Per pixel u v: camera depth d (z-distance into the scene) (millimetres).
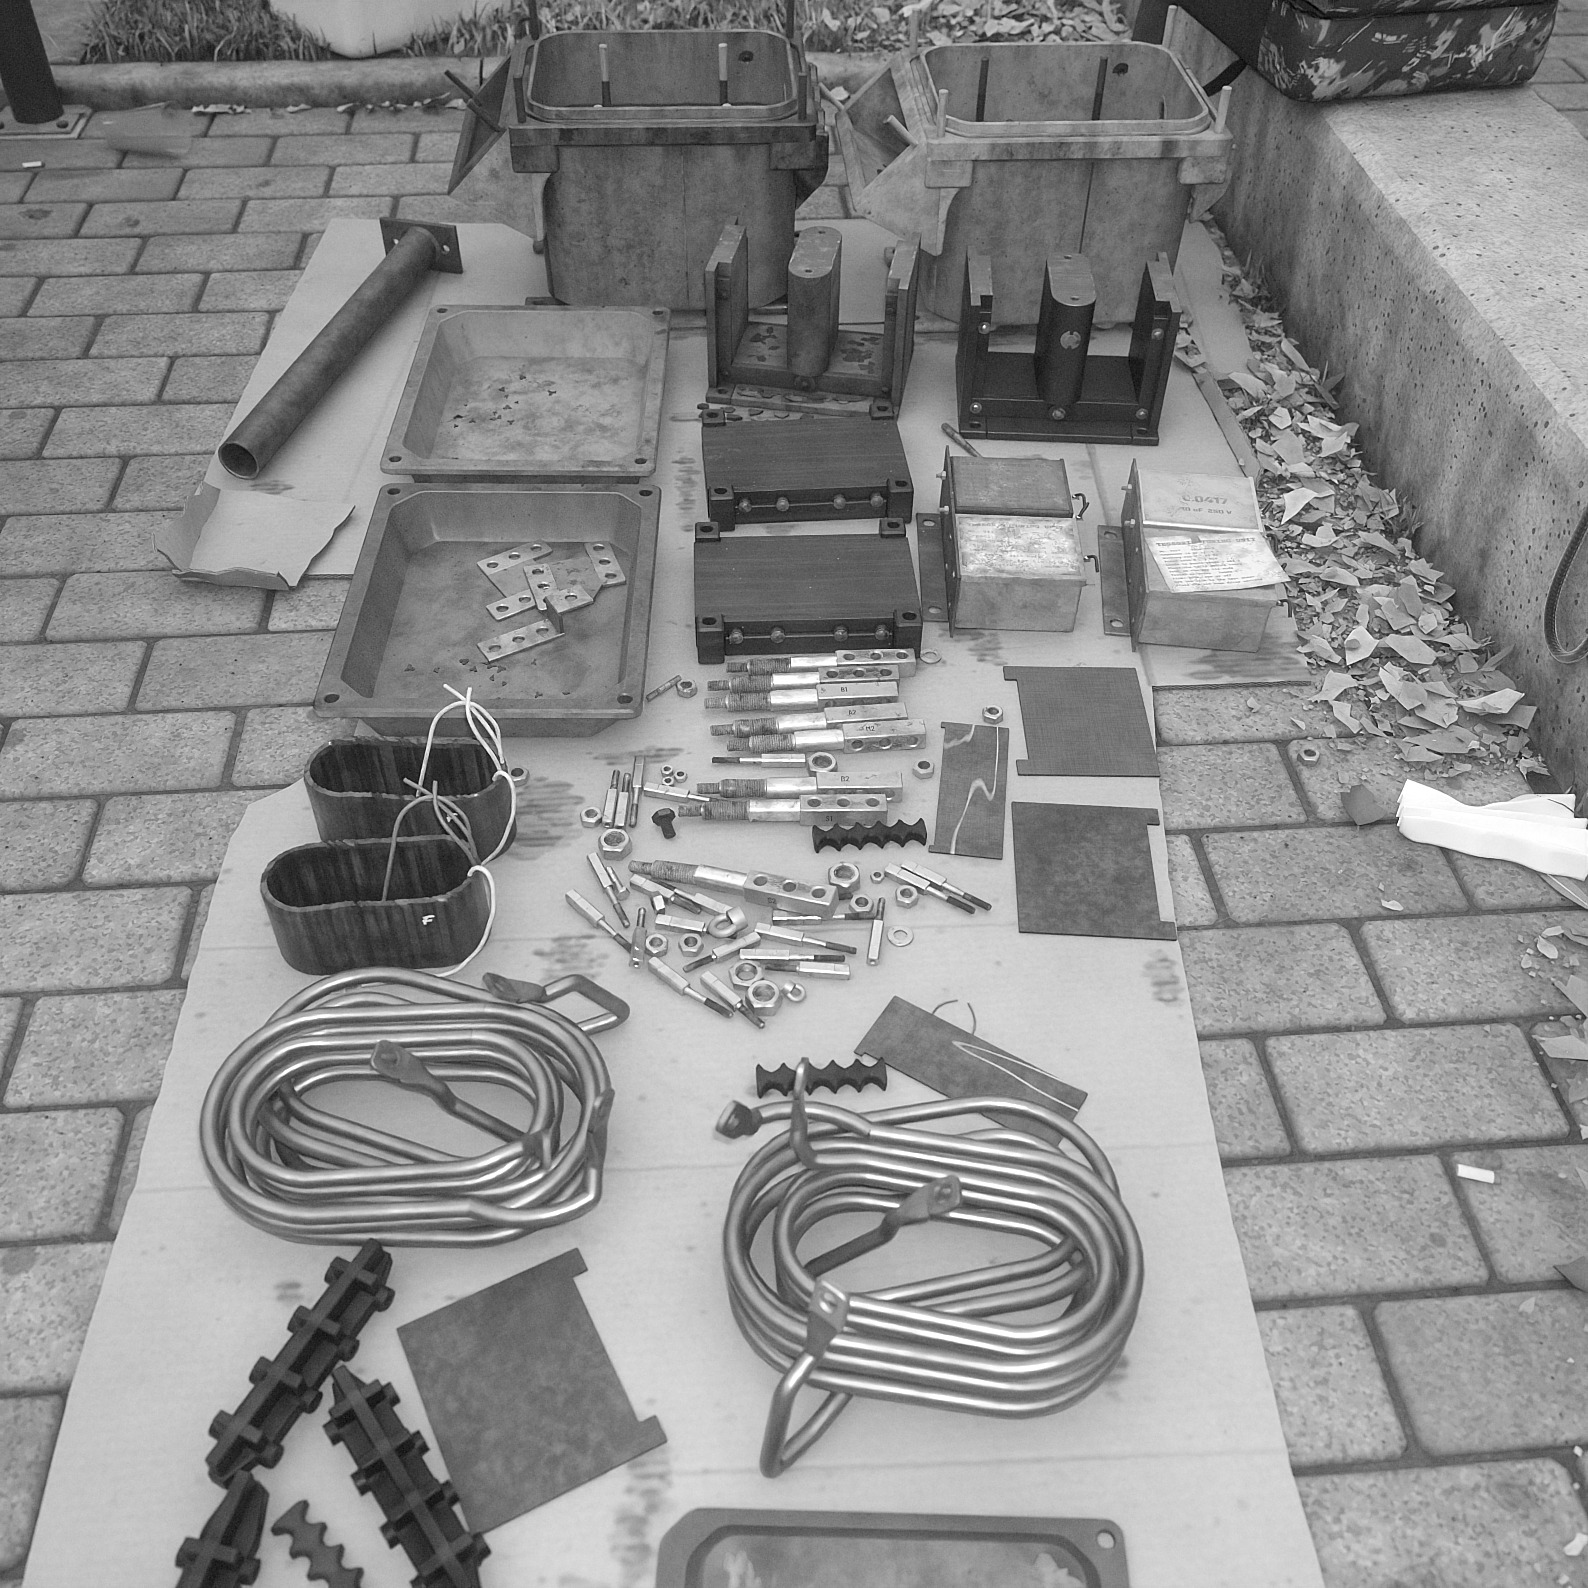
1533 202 1632
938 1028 1148
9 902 1237
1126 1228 935
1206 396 1782
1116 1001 1173
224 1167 966
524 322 1805
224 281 1966
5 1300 999
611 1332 983
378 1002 1093
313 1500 908
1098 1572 881
